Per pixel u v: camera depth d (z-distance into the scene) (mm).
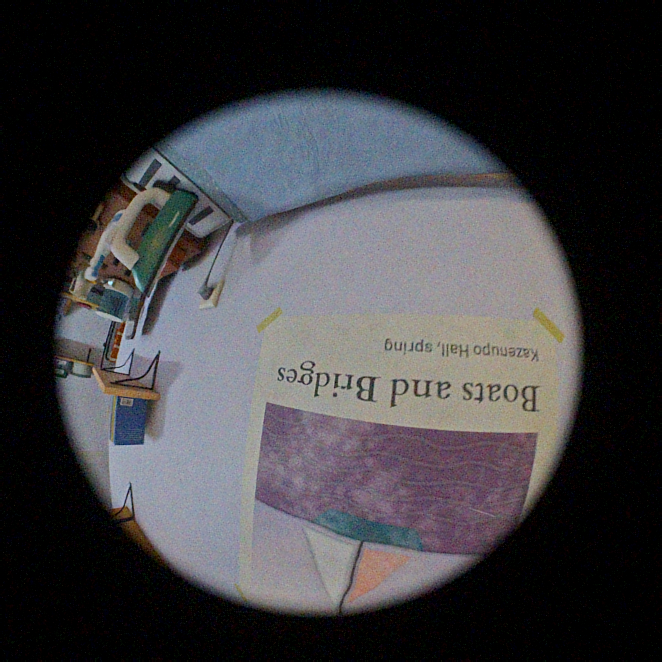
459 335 228
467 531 153
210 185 300
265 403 329
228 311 436
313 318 330
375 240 319
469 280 236
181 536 352
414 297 268
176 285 648
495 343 203
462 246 249
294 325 342
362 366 276
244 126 182
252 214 390
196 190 316
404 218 305
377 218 329
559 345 156
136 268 280
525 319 188
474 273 234
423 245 278
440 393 223
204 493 345
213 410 382
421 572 155
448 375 224
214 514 321
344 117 168
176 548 352
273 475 289
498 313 208
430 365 237
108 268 602
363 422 256
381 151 217
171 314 596
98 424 1592
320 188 313
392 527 198
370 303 295
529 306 187
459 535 156
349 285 318
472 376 209
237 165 259
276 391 325
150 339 652
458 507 171
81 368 1323
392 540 191
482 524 148
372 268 308
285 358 334
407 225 299
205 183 292
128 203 300
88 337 1525
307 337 325
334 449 262
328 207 393
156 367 555
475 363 211
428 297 259
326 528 231
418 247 282
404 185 324
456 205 265
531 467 141
